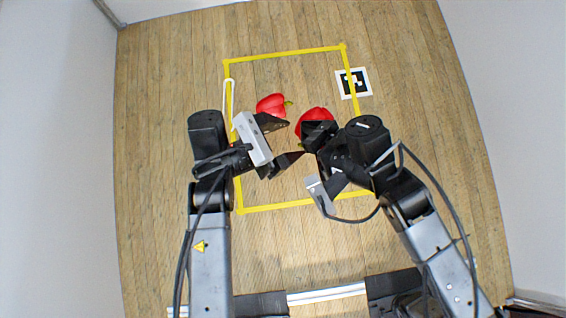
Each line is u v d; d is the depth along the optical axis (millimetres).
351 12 1069
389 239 895
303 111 987
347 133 493
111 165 948
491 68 856
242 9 1079
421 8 1073
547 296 698
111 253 860
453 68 1016
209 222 476
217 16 1074
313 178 539
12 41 543
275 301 828
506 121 829
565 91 593
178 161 957
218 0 1060
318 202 555
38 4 627
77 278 677
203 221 476
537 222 738
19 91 565
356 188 930
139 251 896
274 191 932
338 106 989
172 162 957
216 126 518
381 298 815
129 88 1017
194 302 428
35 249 556
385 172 500
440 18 1063
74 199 730
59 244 639
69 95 758
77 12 806
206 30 1061
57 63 709
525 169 772
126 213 923
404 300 714
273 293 833
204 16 1075
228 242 478
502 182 884
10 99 536
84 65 841
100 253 803
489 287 853
